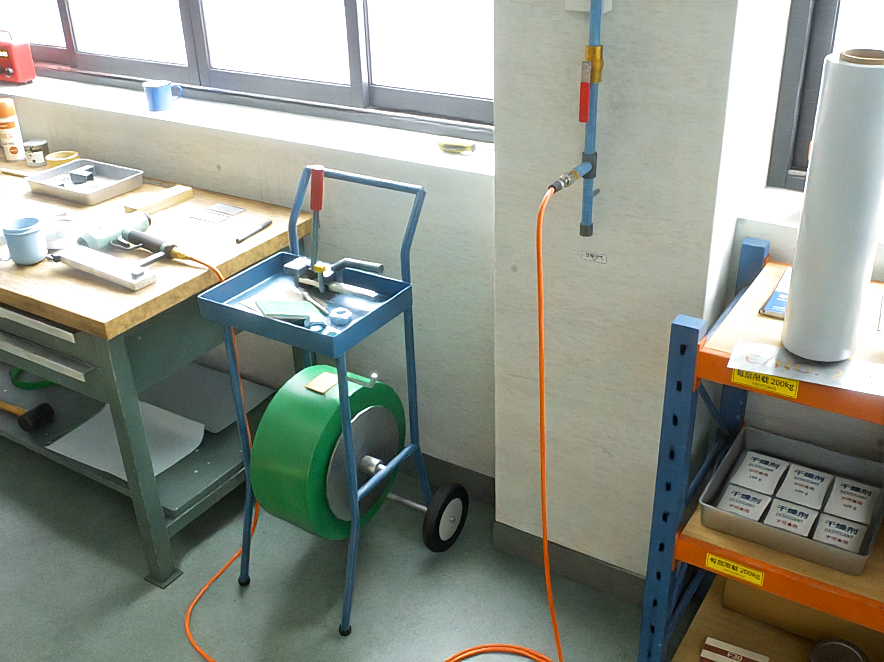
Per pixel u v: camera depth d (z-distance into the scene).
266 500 2.268
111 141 2.980
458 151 2.392
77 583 2.484
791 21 1.947
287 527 2.665
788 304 1.560
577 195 1.955
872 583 1.678
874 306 1.732
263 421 2.237
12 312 2.234
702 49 1.688
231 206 2.652
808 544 1.713
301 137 2.581
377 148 2.467
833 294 1.484
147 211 2.613
